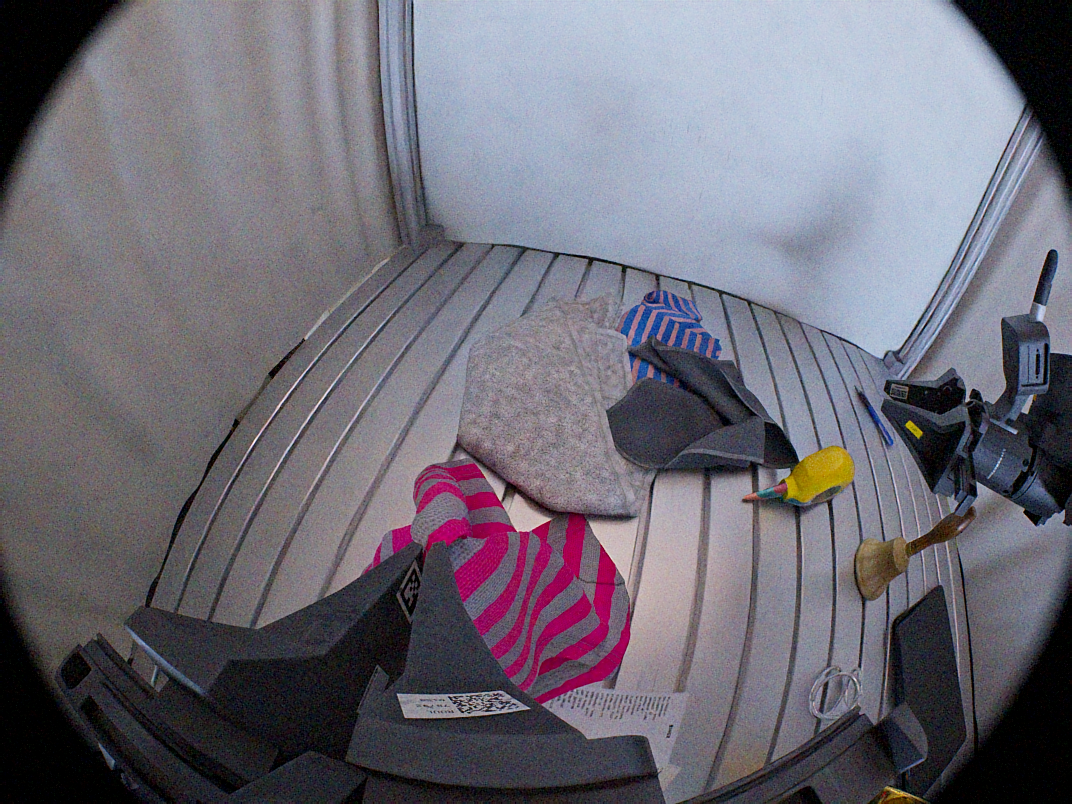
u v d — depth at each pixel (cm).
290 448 30.4
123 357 13.6
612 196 47.7
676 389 34.0
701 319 46.0
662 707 16.1
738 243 45.8
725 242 46.6
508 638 12.9
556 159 44.7
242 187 22.6
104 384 11.2
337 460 29.8
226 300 27.2
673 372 37.6
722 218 43.8
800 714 12.1
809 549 23.7
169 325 19.4
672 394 33.9
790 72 20.1
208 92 10.8
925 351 34.3
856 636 15.6
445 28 28.1
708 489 29.5
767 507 27.4
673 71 28.2
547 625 18.7
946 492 8.5
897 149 17.8
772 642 18.3
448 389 36.4
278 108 21.3
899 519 23.6
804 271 43.0
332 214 40.1
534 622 17.5
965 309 21.3
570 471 27.9
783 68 20.2
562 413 30.5
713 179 39.6
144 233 12.5
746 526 26.3
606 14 23.6
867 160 22.9
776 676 15.8
